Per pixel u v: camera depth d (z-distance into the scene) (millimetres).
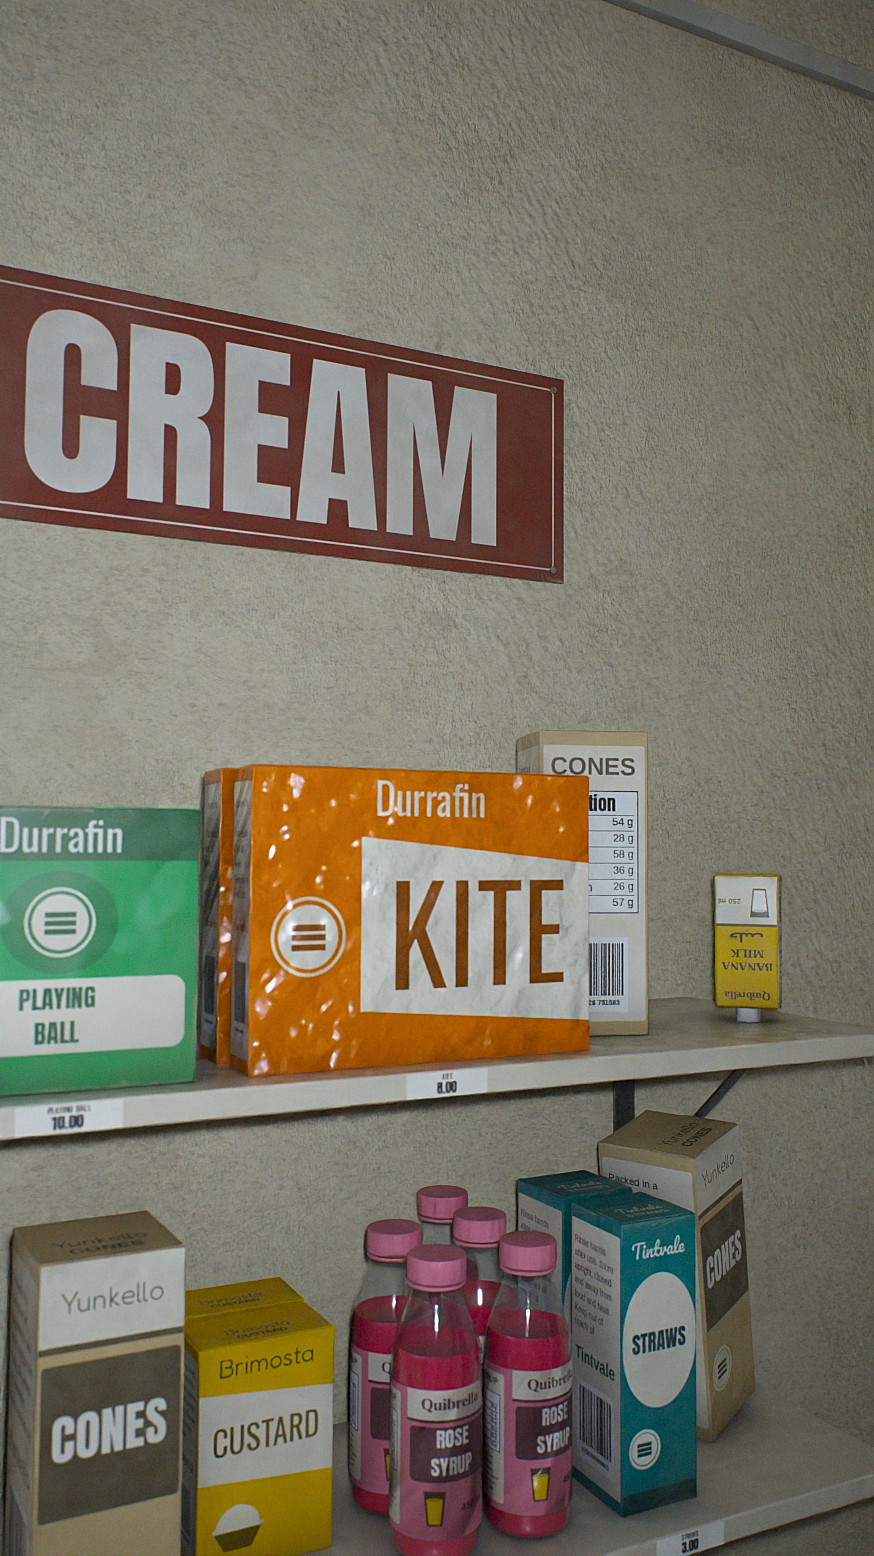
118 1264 771
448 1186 1083
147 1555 770
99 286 1035
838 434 1409
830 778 1378
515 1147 1176
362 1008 854
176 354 1062
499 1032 899
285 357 1106
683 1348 963
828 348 1409
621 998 1004
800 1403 1314
